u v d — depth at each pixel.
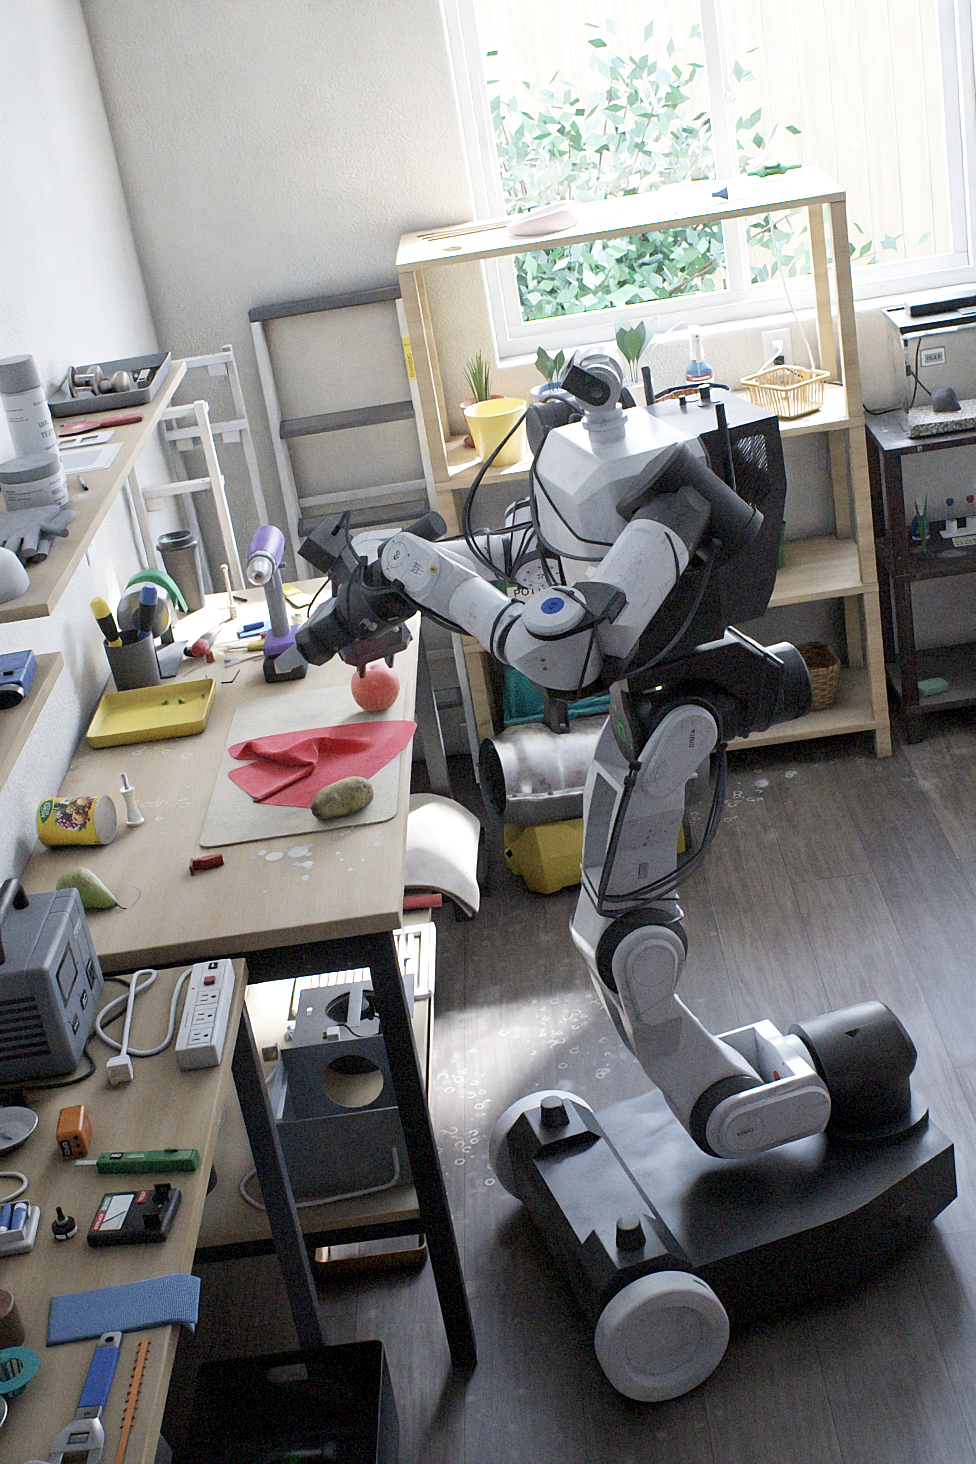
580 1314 3.143
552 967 4.135
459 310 4.736
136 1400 1.936
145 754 3.386
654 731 2.788
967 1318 2.996
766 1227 3.000
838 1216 2.997
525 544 3.041
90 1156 2.335
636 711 2.814
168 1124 2.371
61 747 3.363
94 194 4.291
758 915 4.195
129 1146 2.341
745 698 2.817
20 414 3.046
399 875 2.825
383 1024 2.824
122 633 3.656
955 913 4.074
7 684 2.378
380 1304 3.242
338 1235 2.985
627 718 2.806
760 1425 2.864
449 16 4.552
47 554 2.772
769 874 4.349
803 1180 3.089
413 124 4.562
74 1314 2.067
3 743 2.270
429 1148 2.911
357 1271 3.313
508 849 4.456
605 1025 3.899
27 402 3.041
